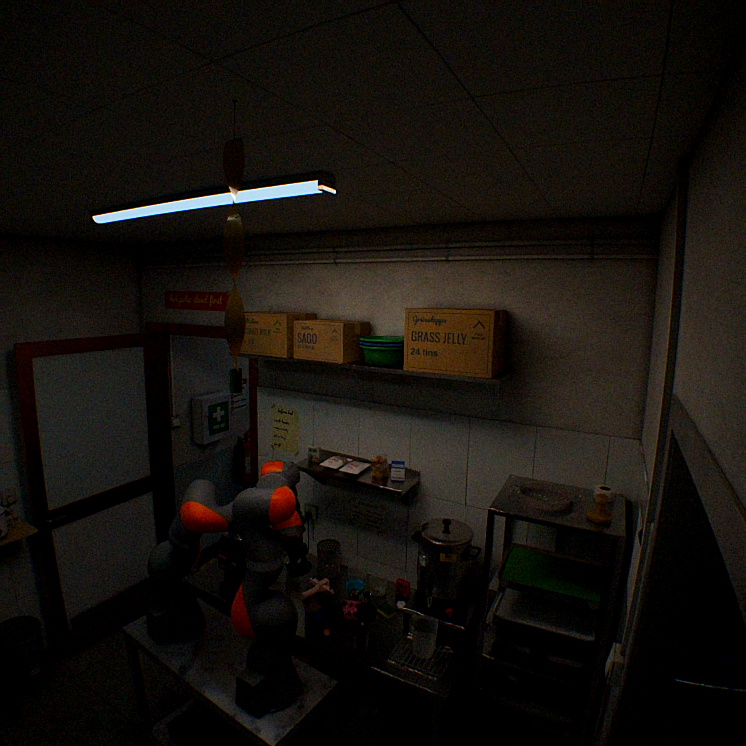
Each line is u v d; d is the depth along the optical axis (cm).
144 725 202.2
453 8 50.4
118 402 298.5
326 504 260.3
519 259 196.1
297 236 251.1
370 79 70.1
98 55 59.3
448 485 222.6
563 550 198.8
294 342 226.6
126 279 312.9
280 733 148.2
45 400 255.0
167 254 304.7
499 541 212.9
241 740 197.2
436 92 74.3
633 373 179.2
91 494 284.2
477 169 120.1
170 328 309.5
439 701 168.1
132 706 234.9
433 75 68.2
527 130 89.9
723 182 62.2
